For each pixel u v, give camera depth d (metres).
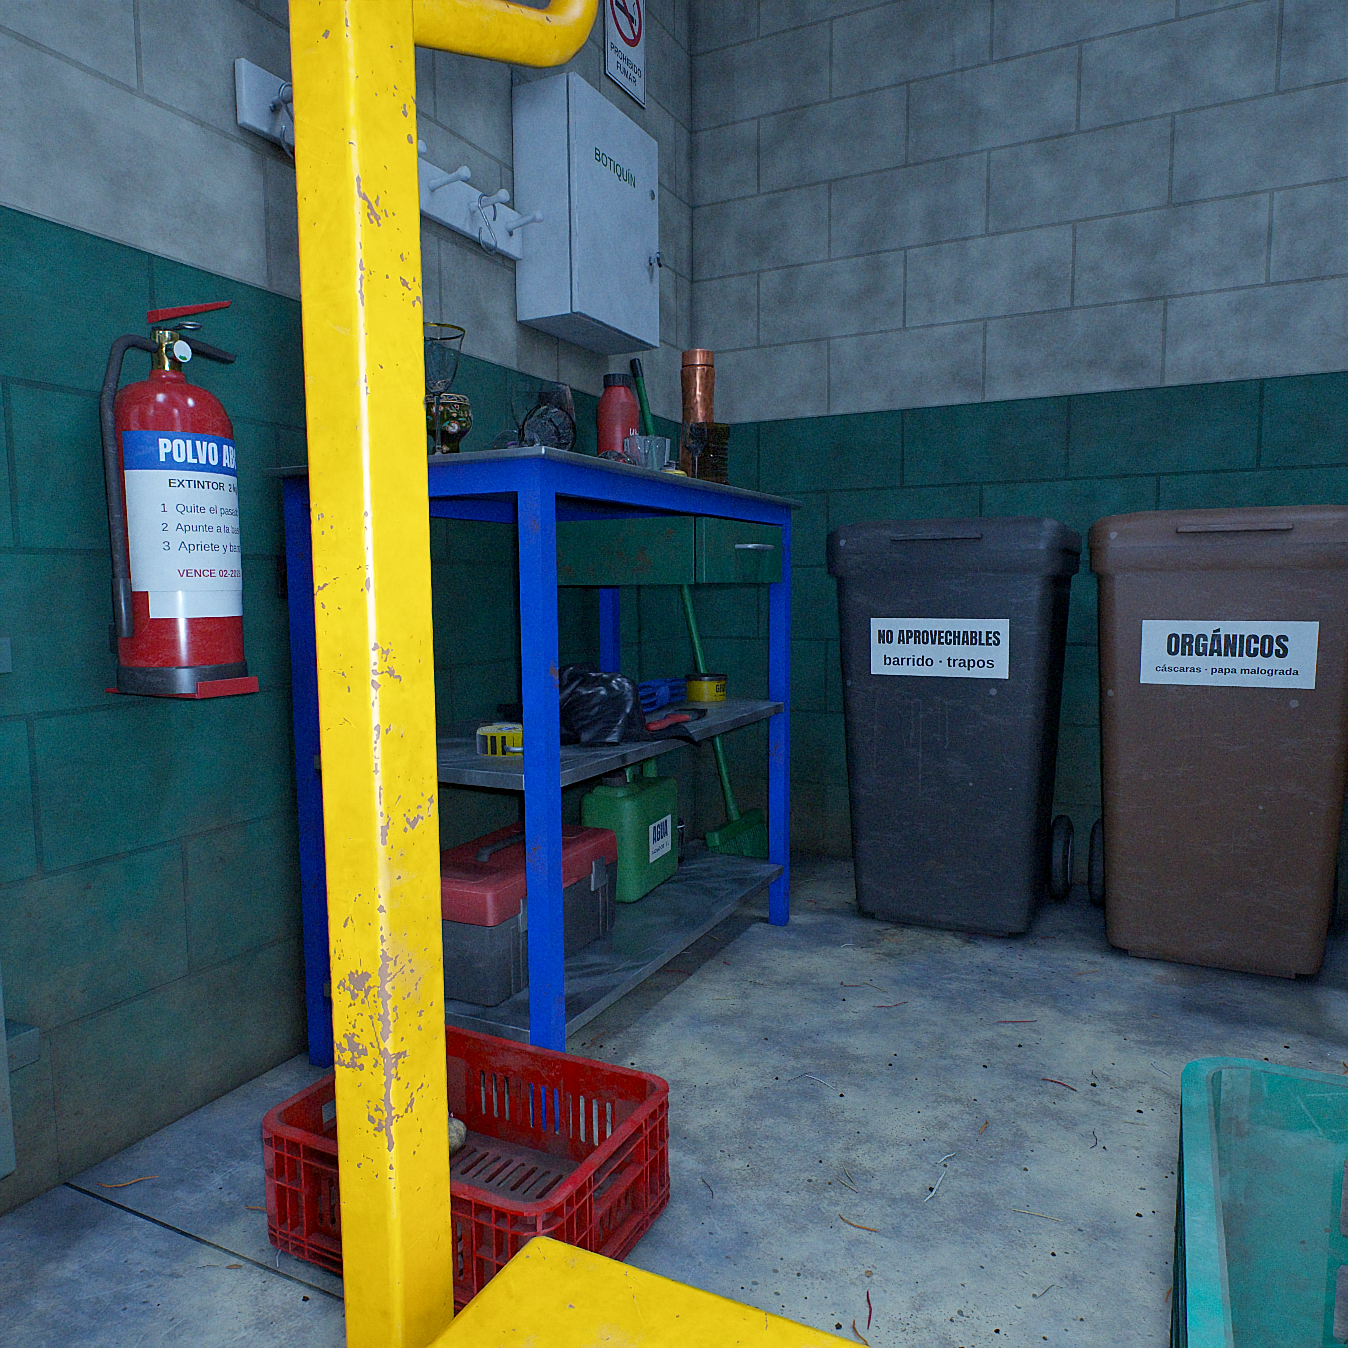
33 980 1.226
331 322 0.394
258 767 1.519
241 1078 1.512
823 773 2.758
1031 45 2.358
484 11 0.455
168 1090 1.400
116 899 1.319
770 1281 1.080
